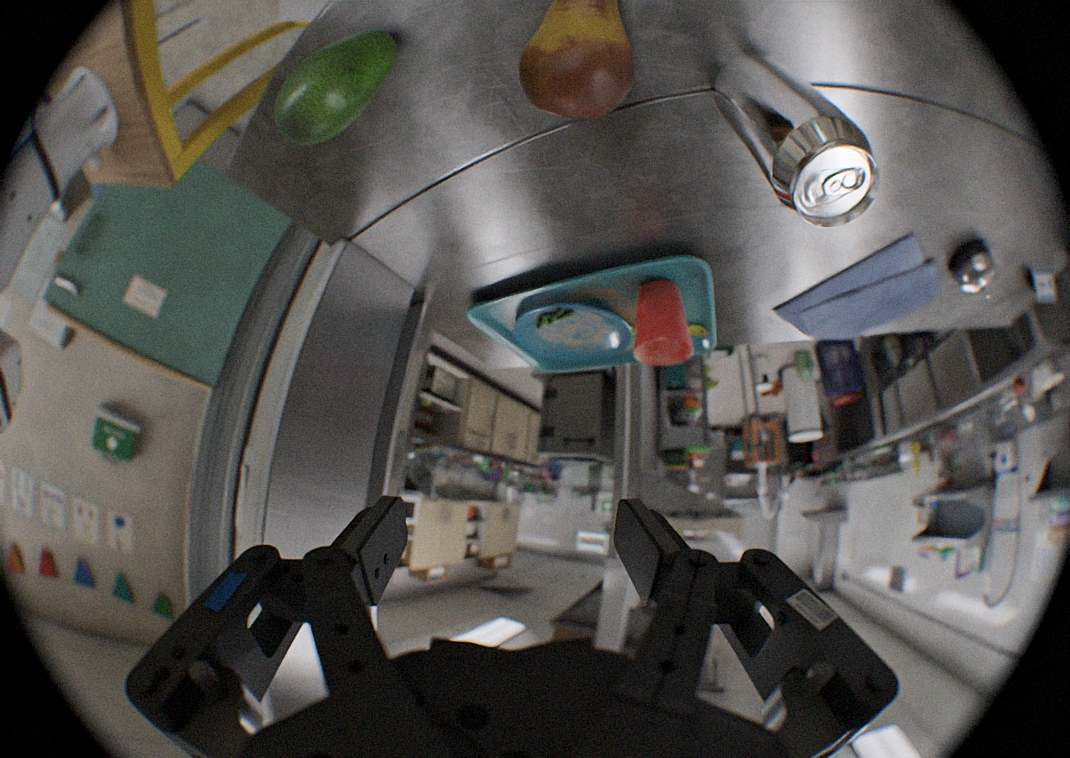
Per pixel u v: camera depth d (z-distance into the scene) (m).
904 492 1.333
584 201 0.270
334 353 0.323
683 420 2.335
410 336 0.457
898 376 1.504
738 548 4.326
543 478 6.677
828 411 2.286
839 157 0.072
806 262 0.268
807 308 0.337
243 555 0.051
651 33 0.112
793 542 3.460
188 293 0.696
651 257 0.329
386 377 0.389
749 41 0.092
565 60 0.107
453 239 0.338
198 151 0.226
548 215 0.293
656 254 0.323
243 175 0.212
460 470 3.864
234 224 0.836
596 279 0.378
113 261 0.380
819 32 0.057
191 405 1.070
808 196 0.099
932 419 0.730
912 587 0.845
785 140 0.086
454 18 0.113
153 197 0.476
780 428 4.212
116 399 0.643
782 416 3.960
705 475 4.505
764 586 0.050
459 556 3.178
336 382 0.323
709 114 0.159
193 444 1.056
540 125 0.199
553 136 0.207
